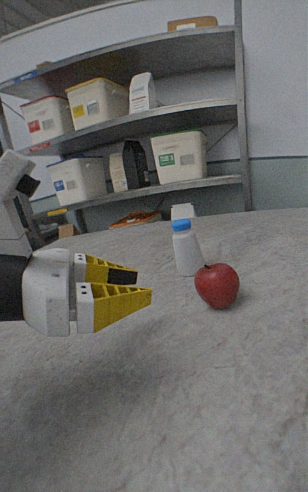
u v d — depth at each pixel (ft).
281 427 0.453
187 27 2.088
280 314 0.911
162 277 1.229
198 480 0.309
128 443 0.354
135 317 0.858
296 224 2.202
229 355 0.696
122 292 0.515
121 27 2.388
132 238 2.054
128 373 0.568
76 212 3.696
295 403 0.522
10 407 0.322
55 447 0.282
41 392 0.404
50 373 0.480
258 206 4.755
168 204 4.324
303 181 4.688
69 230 3.015
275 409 0.505
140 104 2.434
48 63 1.649
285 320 0.874
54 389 0.430
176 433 0.411
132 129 2.975
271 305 0.973
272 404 0.521
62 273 0.358
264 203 4.751
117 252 1.670
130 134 3.278
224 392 0.553
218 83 3.442
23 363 0.479
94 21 2.161
